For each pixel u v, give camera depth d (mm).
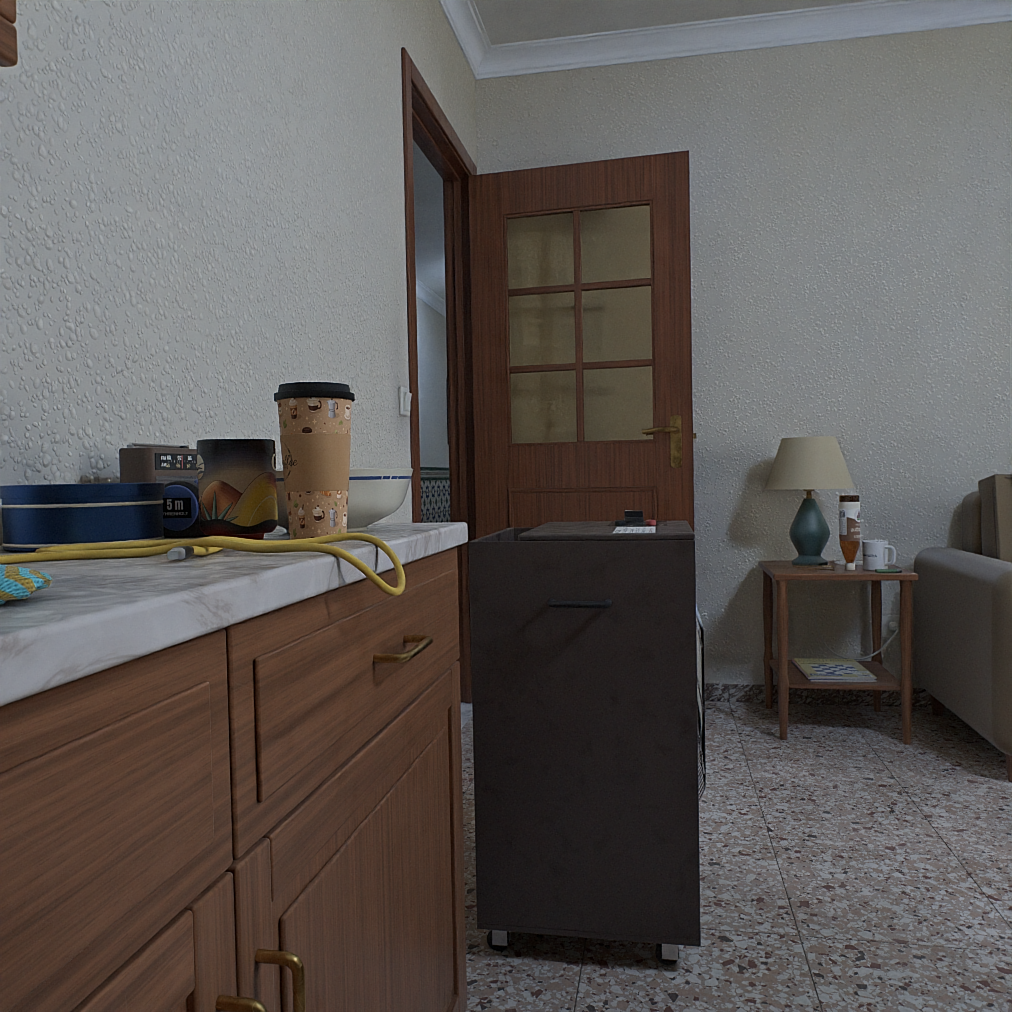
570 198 3141
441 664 1103
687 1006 1410
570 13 3074
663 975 1498
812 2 3035
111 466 1108
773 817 2174
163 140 1236
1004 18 3024
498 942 1579
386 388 2231
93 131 1083
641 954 1565
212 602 521
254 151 1516
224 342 1402
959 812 2182
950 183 3081
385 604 871
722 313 3244
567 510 3183
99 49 1097
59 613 417
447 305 3318
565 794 1520
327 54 1862
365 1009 813
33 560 706
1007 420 3072
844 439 3178
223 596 534
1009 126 3039
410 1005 955
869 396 3156
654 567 1478
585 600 1502
